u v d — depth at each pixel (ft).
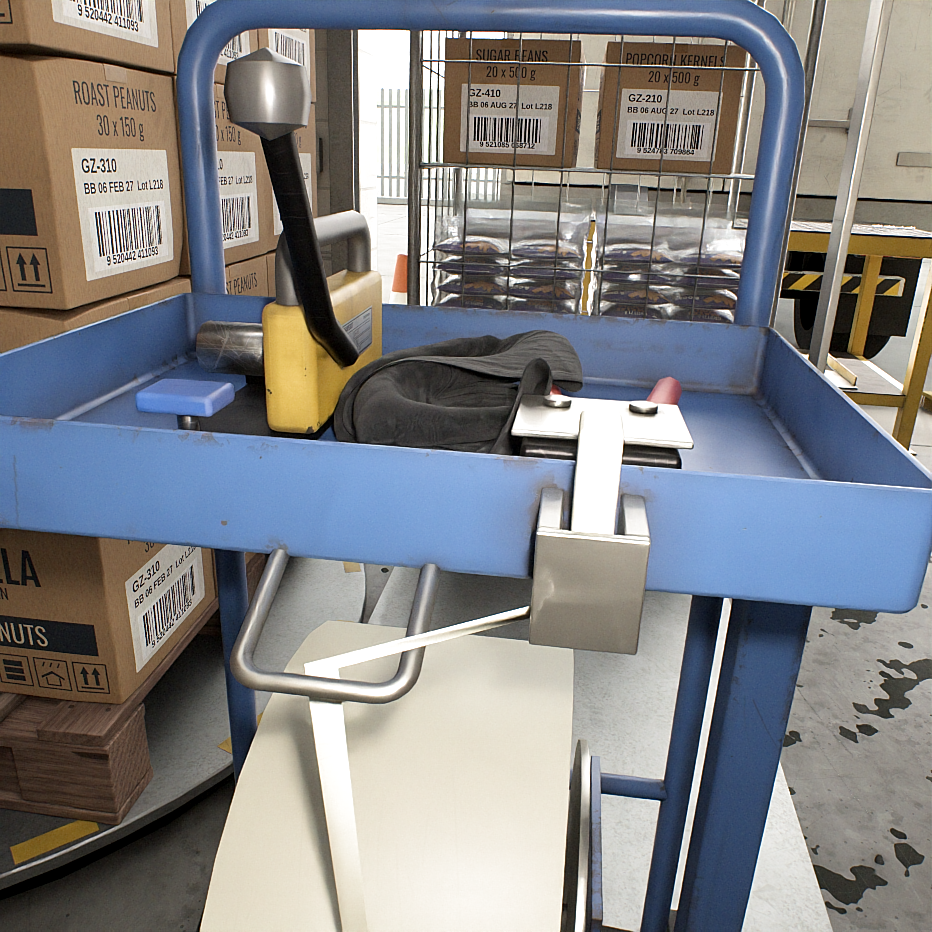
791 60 1.653
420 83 5.460
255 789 1.532
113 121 3.043
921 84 10.817
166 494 1.039
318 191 8.528
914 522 0.920
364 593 5.410
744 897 2.226
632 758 4.255
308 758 1.576
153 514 1.052
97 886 3.485
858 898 3.563
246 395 1.600
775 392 1.701
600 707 4.620
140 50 3.166
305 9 1.740
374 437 1.298
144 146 3.276
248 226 4.328
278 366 1.342
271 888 1.434
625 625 0.871
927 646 5.504
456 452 0.968
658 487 0.947
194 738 4.019
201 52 1.801
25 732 3.402
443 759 1.571
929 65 10.727
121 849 3.676
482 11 1.696
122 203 3.151
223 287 2.016
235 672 0.918
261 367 1.410
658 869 2.438
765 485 0.929
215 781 3.818
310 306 1.217
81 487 1.052
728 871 2.202
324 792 1.043
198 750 3.940
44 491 1.062
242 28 1.793
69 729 3.341
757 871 3.655
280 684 0.902
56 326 2.911
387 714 1.656
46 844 3.366
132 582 3.465
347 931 1.219
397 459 0.979
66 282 2.854
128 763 3.523
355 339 1.565
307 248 1.137
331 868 1.443
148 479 1.034
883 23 1.505
